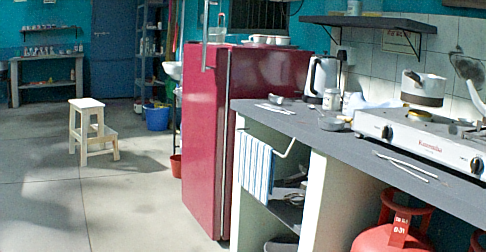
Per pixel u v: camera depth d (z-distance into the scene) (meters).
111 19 5.342
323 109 1.500
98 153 2.850
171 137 3.772
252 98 1.720
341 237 1.226
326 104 1.481
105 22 5.311
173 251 1.761
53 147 3.151
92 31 5.235
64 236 1.739
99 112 2.784
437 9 1.188
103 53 5.428
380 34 1.471
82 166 2.764
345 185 1.161
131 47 5.611
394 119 0.956
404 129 0.891
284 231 1.835
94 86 5.494
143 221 2.033
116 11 5.342
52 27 5.051
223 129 1.689
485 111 0.749
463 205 0.630
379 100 1.516
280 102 1.522
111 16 5.328
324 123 1.137
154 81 4.563
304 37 1.980
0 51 4.770
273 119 1.291
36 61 5.145
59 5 5.097
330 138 1.058
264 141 1.635
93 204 2.159
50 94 5.400
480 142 0.758
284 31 2.169
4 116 4.171
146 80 4.588
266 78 1.729
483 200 0.627
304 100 1.641
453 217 1.181
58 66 5.359
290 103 1.587
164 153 3.260
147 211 2.160
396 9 1.377
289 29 2.103
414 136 0.861
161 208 2.219
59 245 1.645
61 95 5.501
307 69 1.828
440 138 0.786
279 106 1.502
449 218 1.198
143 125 4.178
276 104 1.542
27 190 2.199
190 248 1.806
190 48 1.916
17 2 4.707
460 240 1.142
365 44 1.560
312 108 1.476
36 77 5.209
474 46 1.055
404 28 1.205
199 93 1.825
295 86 1.819
